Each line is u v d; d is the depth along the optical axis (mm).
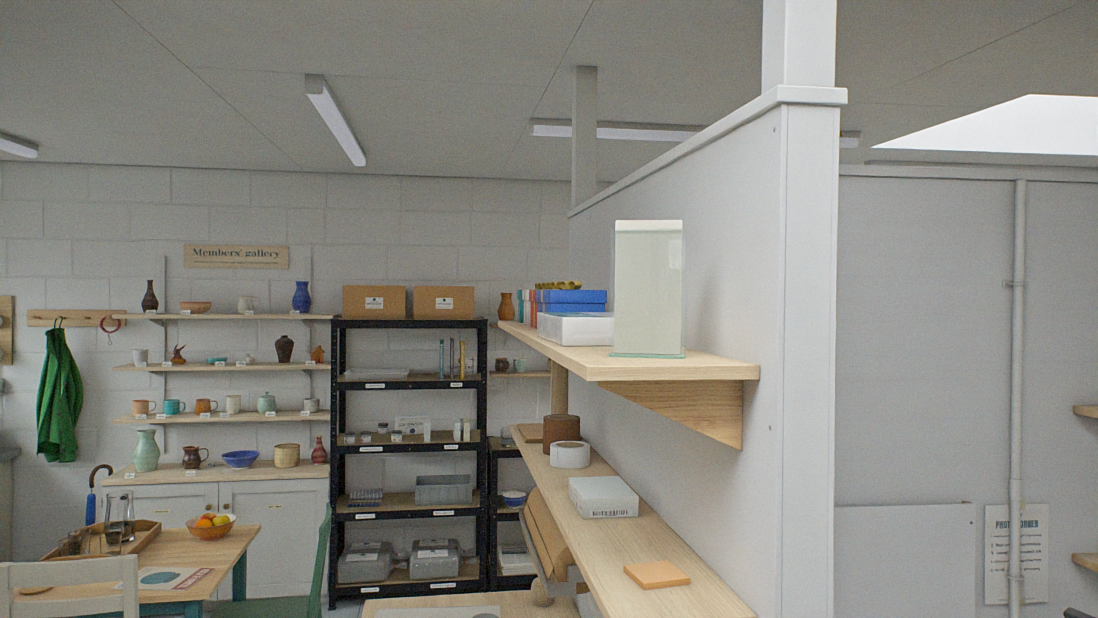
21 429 4425
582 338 1306
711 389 1054
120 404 4502
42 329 4428
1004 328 1600
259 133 3513
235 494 4263
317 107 2727
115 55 2367
